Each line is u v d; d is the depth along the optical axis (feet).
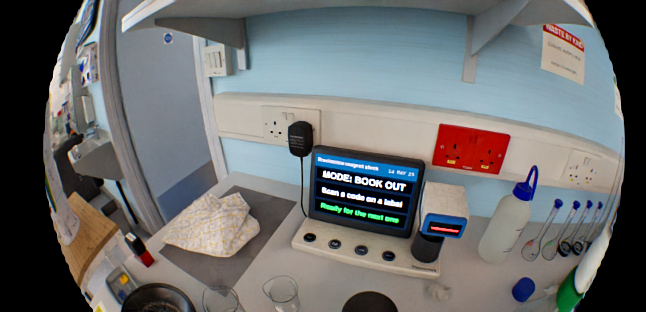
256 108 1.687
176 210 5.284
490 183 1.510
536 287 0.908
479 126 1.224
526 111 1.217
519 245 1.283
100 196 5.655
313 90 1.676
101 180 3.684
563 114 1.095
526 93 1.173
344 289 1.146
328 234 1.438
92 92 3.364
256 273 1.218
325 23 1.438
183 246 1.274
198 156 6.016
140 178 4.275
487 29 0.871
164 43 4.196
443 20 1.195
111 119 3.352
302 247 1.353
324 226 1.506
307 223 1.530
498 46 1.133
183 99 5.194
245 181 2.134
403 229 1.373
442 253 1.342
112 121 3.386
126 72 3.394
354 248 1.328
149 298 0.807
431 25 1.234
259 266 1.268
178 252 1.271
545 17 0.581
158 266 1.126
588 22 0.257
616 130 0.765
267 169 2.157
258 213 1.721
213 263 1.242
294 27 1.513
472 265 1.215
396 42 1.352
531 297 0.857
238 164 2.270
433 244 1.134
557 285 0.775
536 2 0.472
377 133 1.466
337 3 1.209
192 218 1.458
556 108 1.108
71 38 2.663
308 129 1.502
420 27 1.263
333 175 1.452
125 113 3.649
